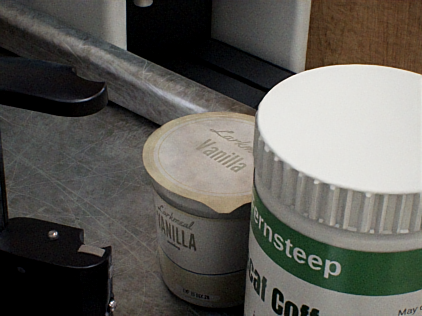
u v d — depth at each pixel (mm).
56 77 360
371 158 369
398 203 358
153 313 492
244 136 489
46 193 561
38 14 653
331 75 413
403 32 1239
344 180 359
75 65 631
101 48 623
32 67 365
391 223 363
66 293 402
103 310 410
